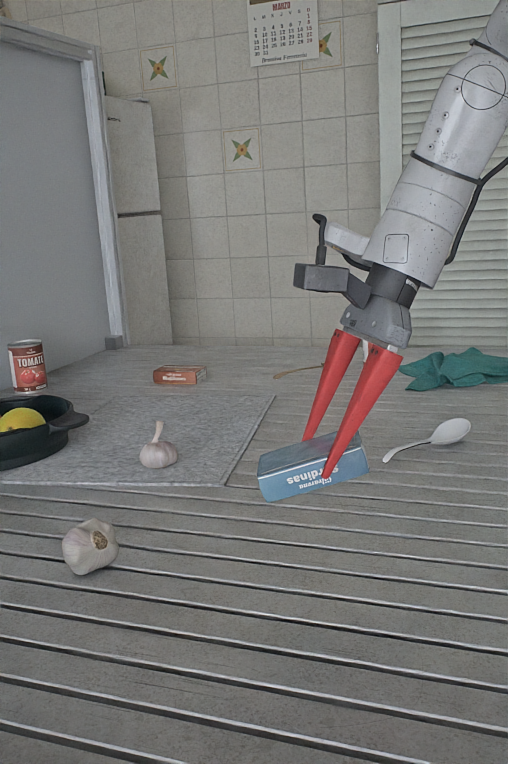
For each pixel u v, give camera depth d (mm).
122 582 791
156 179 2580
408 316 670
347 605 719
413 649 645
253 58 2482
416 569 779
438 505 940
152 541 883
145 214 2645
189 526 917
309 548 840
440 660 628
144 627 708
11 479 1107
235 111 2560
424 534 856
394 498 960
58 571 825
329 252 2568
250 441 1217
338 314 2614
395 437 1200
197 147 2642
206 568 809
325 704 583
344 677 614
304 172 2530
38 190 1787
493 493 962
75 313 1946
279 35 2433
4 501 1035
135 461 1149
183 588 771
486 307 1992
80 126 1944
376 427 1260
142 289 2511
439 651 640
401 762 525
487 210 1939
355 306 713
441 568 777
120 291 2079
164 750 546
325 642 663
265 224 2625
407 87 1925
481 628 669
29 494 1055
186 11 2533
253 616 721
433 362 1564
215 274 2743
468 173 662
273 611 717
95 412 1439
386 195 2008
